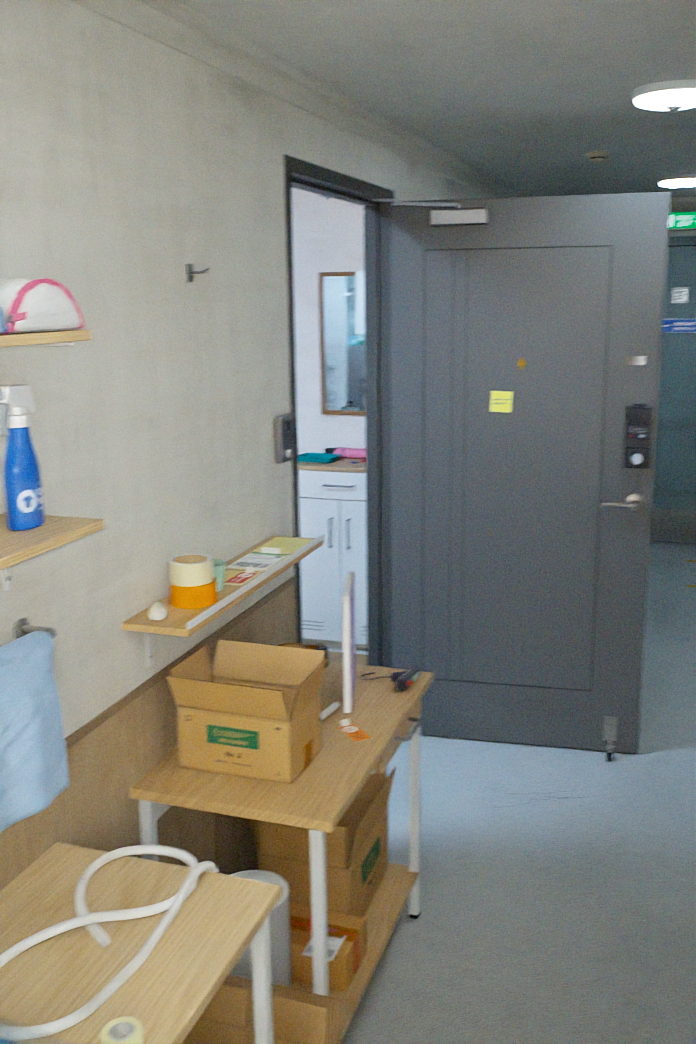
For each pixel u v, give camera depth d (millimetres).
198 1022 2105
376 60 2588
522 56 2566
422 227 3521
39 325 1401
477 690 3868
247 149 2425
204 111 2205
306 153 2789
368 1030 2388
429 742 3914
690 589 5880
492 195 5297
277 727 2041
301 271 4858
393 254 3565
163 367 2102
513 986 2533
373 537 3874
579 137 3916
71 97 1740
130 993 1426
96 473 1886
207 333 2284
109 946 1530
